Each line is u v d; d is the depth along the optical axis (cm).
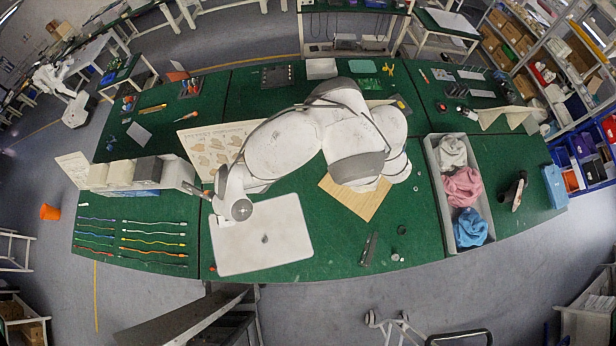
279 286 146.2
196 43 272.7
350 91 33.8
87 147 209.0
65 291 128.0
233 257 84.9
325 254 84.8
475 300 127.8
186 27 300.9
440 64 128.8
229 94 121.2
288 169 36.2
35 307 106.9
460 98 114.9
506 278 130.5
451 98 115.5
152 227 90.3
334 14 283.8
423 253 82.1
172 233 89.3
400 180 58.9
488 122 101.2
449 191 89.0
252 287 135.3
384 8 158.1
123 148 110.8
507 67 211.9
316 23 272.8
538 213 82.2
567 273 115.1
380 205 92.0
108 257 82.6
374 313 130.3
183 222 91.5
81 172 87.9
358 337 127.1
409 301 135.6
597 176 90.9
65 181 188.8
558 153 160.6
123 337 42.6
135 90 201.2
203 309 98.9
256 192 62.1
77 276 138.4
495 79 121.0
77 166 84.2
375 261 82.5
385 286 142.3
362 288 143.0
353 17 279.5
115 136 115.6
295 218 91.1
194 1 231.6
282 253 85.3
